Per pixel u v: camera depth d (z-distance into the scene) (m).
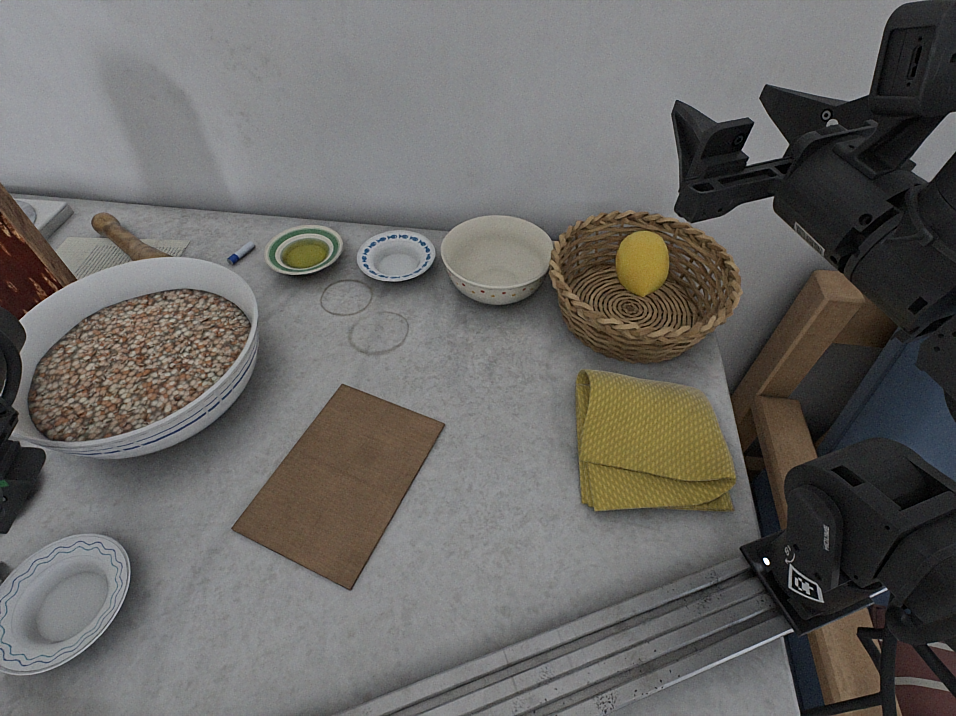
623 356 0.580
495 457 0.516
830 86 0.552
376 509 0.476
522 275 0.676
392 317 0.641
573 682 0.367
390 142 0.670
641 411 0.500
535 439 0.529
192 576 0.442
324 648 0.407
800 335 0.724
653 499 0.467
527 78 0.587
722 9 0.513
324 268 0.700
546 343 0.614
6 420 0.396
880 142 0.269
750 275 0.750
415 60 0.589
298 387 0.571
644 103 0.590
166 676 0.394
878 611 0.728
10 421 0.404
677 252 0.661
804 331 0.716
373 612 0.424
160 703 0.383
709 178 0.303
